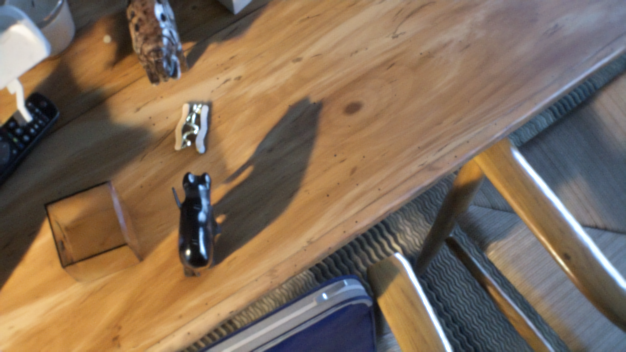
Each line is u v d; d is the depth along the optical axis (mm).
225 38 1031
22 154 956
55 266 930
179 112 996
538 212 1016
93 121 993
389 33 1033
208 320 913
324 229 946
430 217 1746
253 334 924
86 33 1036
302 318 929
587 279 987
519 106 1002
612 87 1365
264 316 933
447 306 1682
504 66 1018
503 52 1025
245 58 1021
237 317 1671
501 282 1697
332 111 996
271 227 947
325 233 945
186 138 984
